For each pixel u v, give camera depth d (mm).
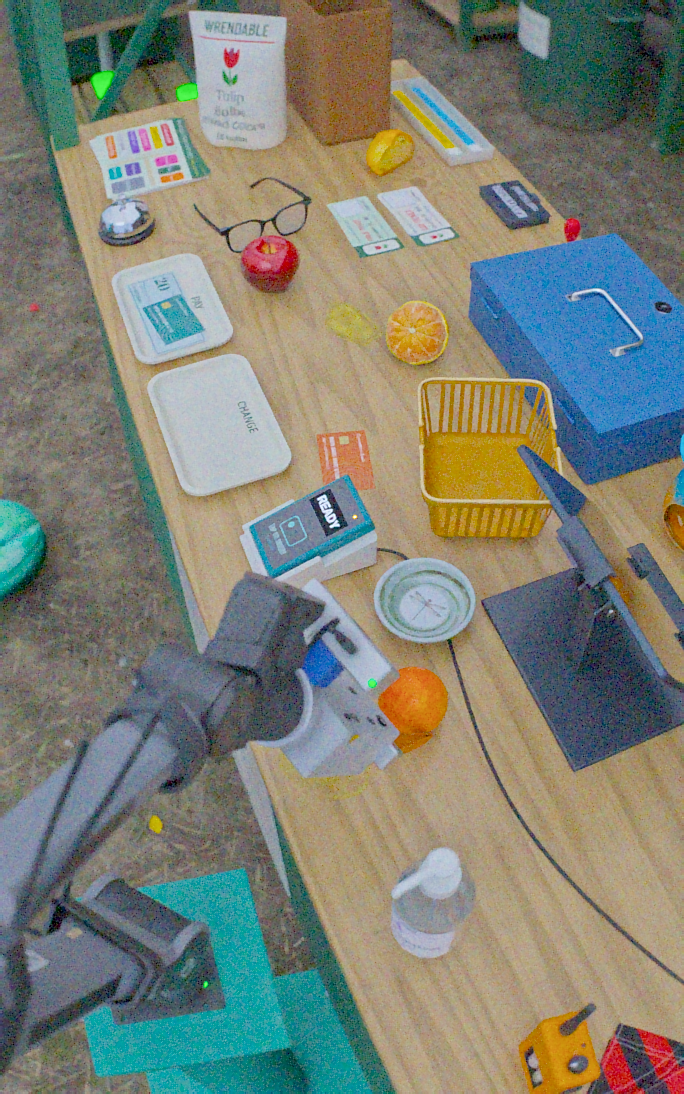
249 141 1504
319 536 997
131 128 1567
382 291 1298
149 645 2021
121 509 2234
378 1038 745
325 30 1354
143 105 2952
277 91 1447
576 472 1108
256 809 1525
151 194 1447
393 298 1290
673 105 3036
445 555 1043
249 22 1375
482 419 1160
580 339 1117
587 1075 618
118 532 2195
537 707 937
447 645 978
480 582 1023
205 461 1115
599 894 822
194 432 1141
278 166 1489
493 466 1112
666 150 3186
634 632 758
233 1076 918
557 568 1034
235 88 1437
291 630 660
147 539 2184
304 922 1431
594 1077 618
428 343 1173
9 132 3315
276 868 1659
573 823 864
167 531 1559
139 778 526
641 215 2957
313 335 1245
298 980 1599
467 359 1220
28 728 1898
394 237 1370
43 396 2454
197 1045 723
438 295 1294
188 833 1777
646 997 760
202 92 1466
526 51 3149
